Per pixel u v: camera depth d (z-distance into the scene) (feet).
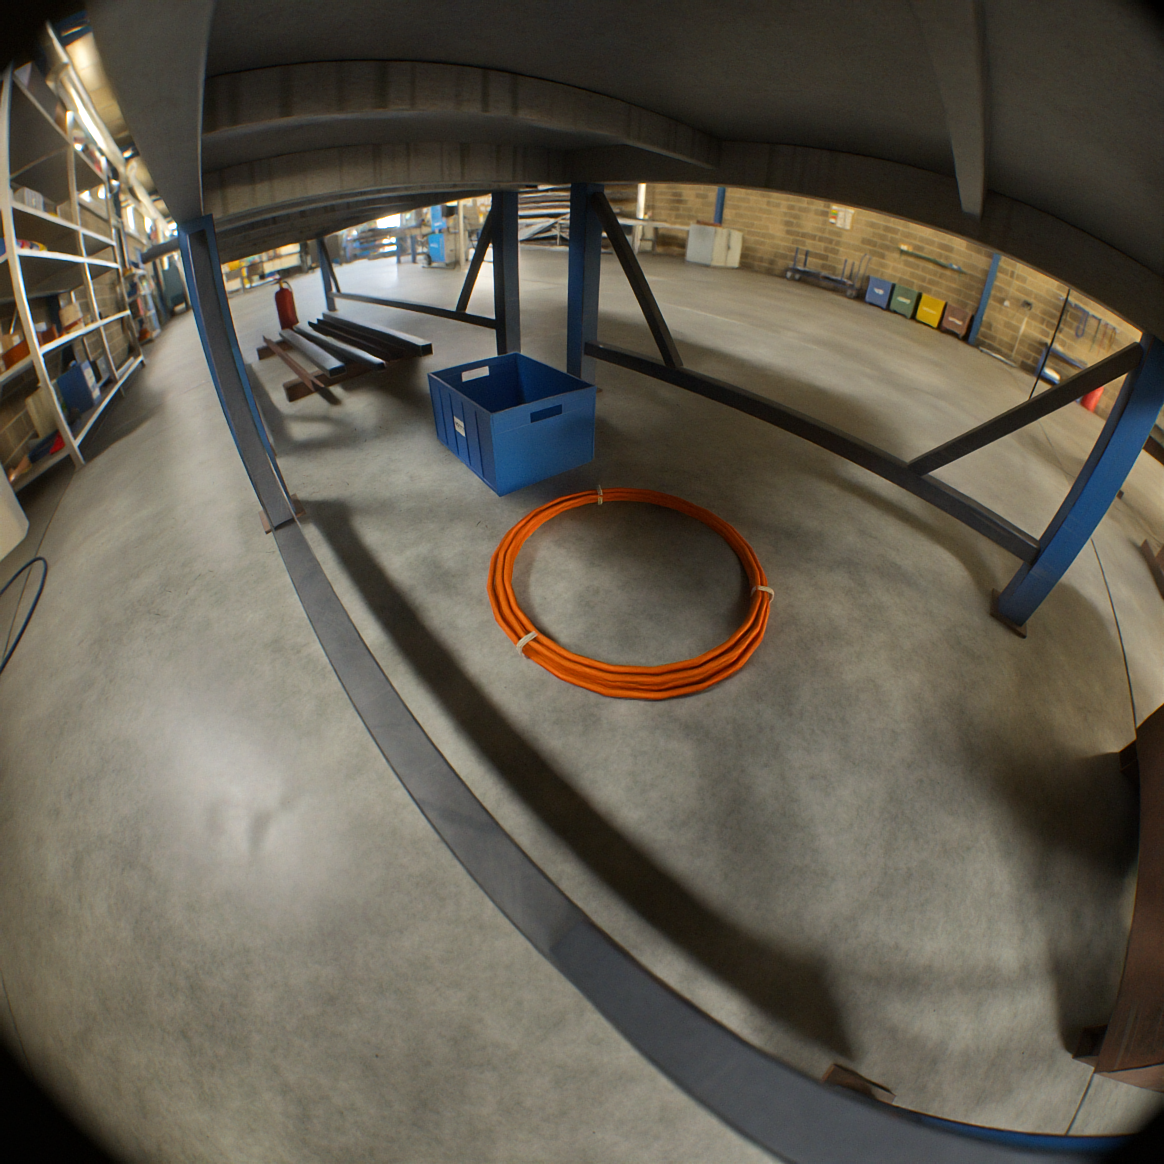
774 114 1.617
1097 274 1.199
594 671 2.113
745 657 2.316
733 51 0.957
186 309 30.567
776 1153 0.187
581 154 3.292
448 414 3.565
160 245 5.248
